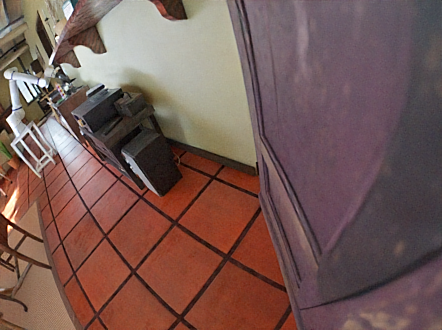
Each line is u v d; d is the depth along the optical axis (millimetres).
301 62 201
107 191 1348
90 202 1304
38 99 5079
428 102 54
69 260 963
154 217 1079
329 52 139
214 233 931
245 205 1003
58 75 1662
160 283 795
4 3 965
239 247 852
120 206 1202
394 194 96
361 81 115
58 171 1840
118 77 1285
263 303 651
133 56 987
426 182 66
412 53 53
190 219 1019
